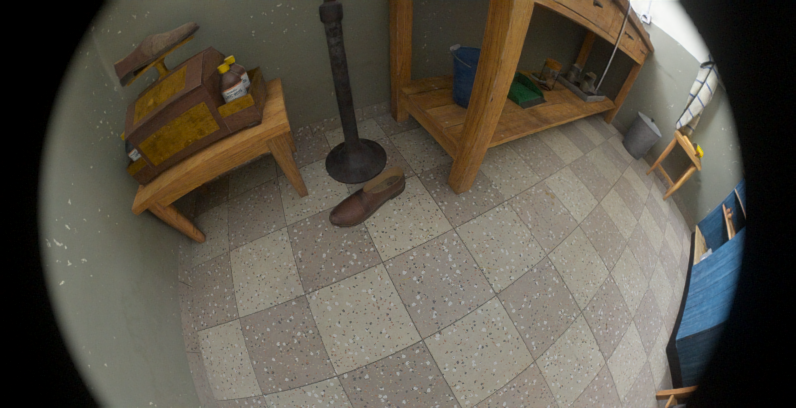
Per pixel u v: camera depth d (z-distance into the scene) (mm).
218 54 384
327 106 864
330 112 895
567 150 921
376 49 738
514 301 554
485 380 437
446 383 443
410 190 775
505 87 415
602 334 442
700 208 463
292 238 678
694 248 456
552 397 368
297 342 503
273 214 729
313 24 555
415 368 471
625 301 483
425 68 902
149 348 247
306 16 519
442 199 753
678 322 306
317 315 549
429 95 793
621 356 371
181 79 290
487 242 661
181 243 585
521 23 276
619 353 380
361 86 857
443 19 707
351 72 782
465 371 457
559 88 969
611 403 277
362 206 684
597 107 909
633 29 323
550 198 751
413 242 669
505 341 492
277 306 556
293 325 529
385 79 875
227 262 623
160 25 240
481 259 632
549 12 755
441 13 679
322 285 597
